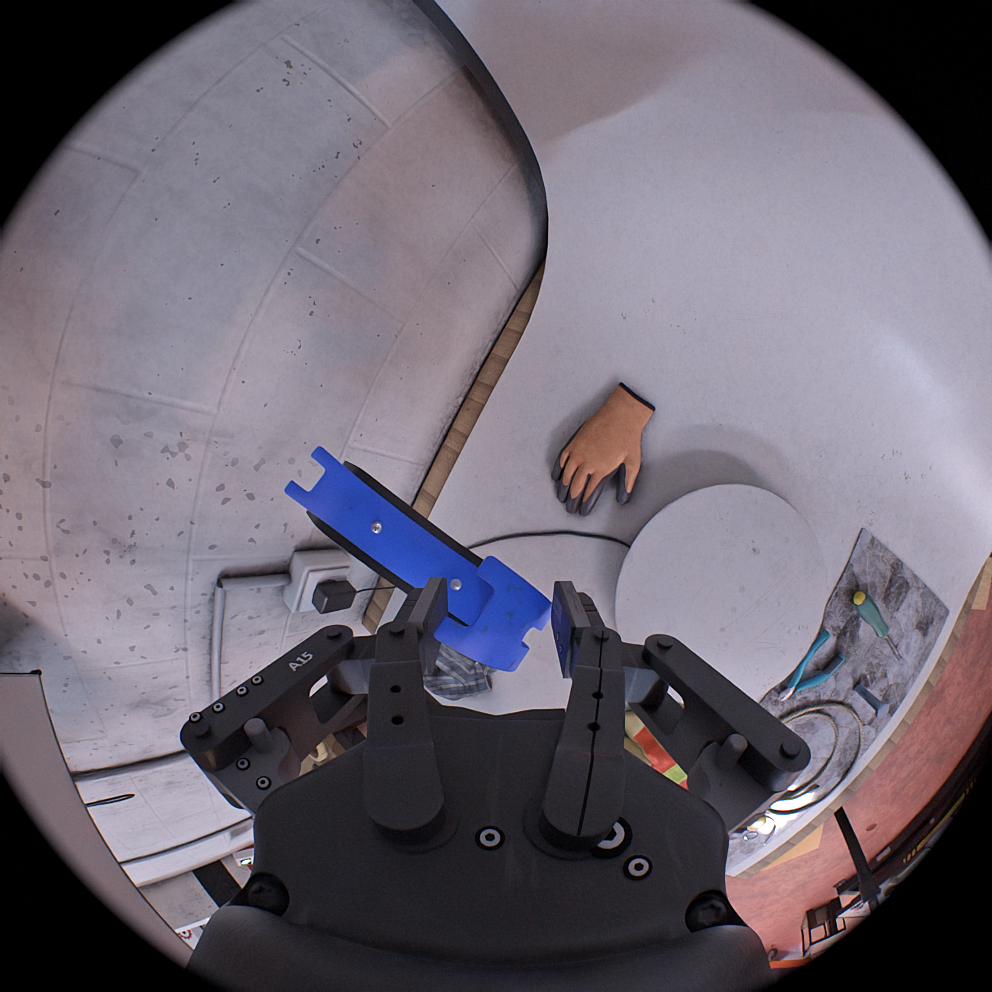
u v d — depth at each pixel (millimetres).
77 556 166
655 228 339
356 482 199
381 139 219
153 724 291
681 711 75
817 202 140
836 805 197
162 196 103
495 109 268
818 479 331
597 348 496
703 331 392
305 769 736
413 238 348
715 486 374
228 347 253
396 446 546
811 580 299
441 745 53
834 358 270
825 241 175
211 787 451
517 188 407
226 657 415
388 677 64
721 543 365
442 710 63
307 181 204
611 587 468
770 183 167
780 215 196
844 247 158
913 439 208
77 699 154
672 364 437
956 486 153
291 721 59
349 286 327
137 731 258
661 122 176
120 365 160
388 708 55
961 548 149
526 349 558
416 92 189
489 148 318
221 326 234
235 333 251
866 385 247
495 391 580
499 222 432
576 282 480
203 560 331
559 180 352
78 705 153
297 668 68
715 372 402
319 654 75
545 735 55
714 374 403
